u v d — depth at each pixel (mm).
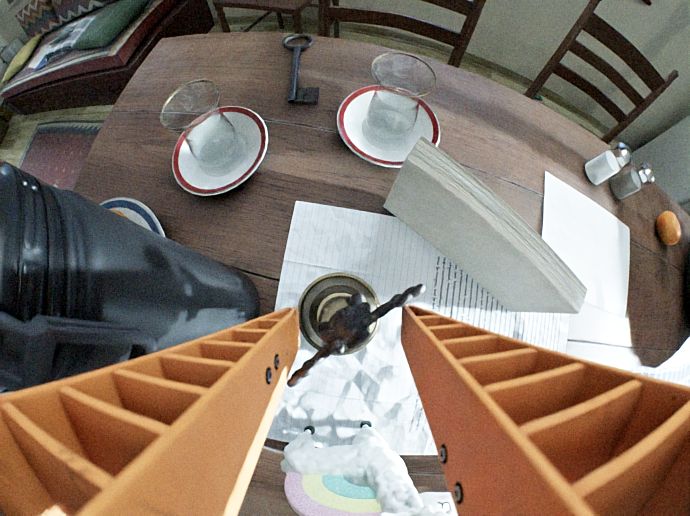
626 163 230
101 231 68
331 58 324
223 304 165
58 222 51
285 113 303
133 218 255
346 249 273
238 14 1226
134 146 292
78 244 58
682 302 276
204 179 276
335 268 269
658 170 907
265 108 304
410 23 533
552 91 1211
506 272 206
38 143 1113
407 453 234
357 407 244
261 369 58
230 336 72
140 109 304
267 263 269
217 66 319
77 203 64
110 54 749
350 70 320
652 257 290
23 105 1026
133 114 302
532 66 1118
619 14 504
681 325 267
